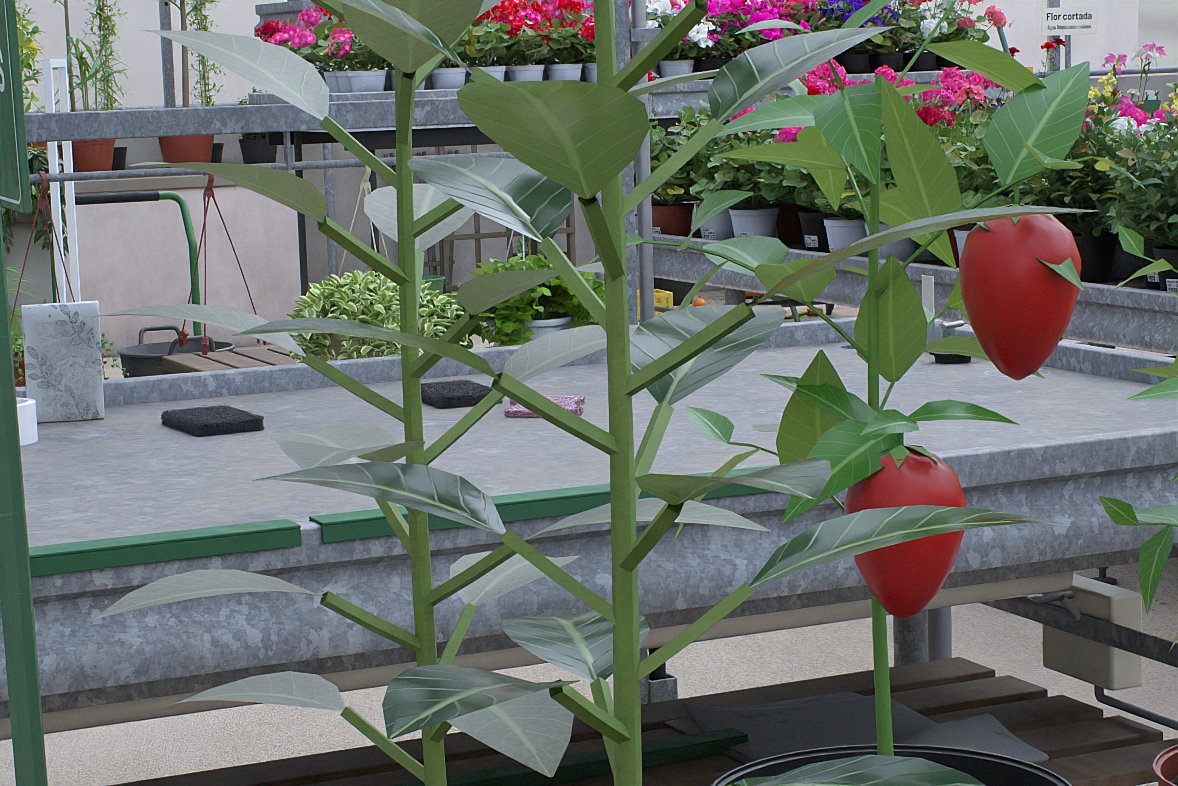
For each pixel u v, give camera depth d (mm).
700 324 842
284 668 2425
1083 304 5327
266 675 1026
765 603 2644
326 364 953
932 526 788
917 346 1089
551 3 8878
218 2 10526
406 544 965
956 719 3148
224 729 4474
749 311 740
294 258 10574
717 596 2454
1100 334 5246
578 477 2696
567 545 2403
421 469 809
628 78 729
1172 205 5146
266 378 3469
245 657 2256
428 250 11561
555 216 792
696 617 2611
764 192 6709
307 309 3728
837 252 710
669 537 2449
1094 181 5595
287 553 2271
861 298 6108
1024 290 1015
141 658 2216
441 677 701
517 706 891
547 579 2384
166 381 3410
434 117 3783
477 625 2349
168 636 2226
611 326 747
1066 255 1022
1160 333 5070
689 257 6966
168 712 2555
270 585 941
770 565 780
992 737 2886
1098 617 3145
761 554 2478
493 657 2695
